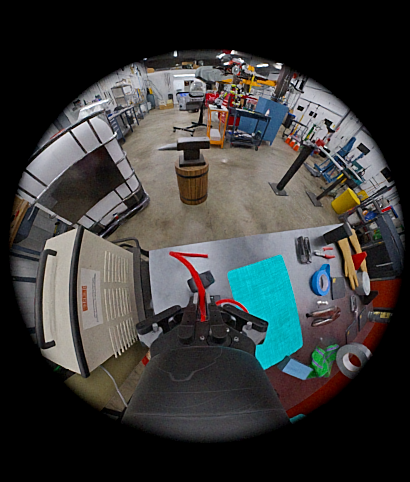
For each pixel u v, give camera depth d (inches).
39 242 28.27
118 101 70.36
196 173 37.30
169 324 4.28
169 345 2.43
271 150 88.14
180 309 4.59
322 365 6.78
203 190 48.40
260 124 69.10
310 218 59.05
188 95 49.29
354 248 13.90
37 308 4.08
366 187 71.43
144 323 3.22
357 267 11.98
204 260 12.38
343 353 6.63
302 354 8.48
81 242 9.44
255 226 53.37
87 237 10.74
